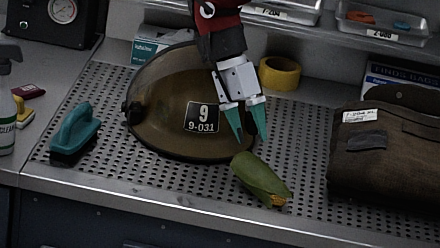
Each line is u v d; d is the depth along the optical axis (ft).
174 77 7.160
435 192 6.688
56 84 7.836
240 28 6.620
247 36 8.655
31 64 8.085
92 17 8.544
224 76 6.678
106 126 7.360
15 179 6.615
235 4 6.403
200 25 6.600
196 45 6.784
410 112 7.550
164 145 7.119
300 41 8.613
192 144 7.121
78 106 6.908
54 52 8.359
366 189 6.769
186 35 8.412
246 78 6.578
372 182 6.728
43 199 6.767
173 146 7.106
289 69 8.568
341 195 7.006
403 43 8.006
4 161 6.689
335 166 6.764
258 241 6.689
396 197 6.768
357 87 8.702
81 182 6.616
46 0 8.321
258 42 8.664
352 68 8.653
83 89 8.144
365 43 7.958
